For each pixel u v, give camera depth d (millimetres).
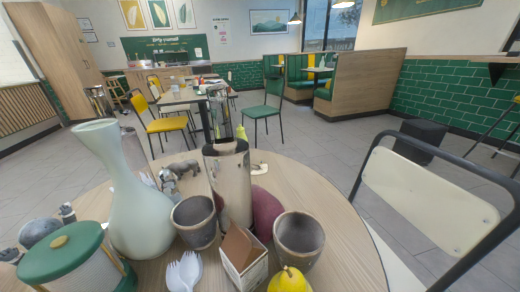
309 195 486
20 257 254
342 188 1594
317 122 3061
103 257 253
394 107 3092
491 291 886
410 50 2716
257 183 543
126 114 4140
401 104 2971
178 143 2636
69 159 2389
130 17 4470
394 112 3106
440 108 2478
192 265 331
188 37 4940
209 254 358
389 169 614
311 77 4321
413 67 2709
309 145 2344
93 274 243
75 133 235
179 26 4794
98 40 4521
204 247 359
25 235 262
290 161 641
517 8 1760
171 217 330
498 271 960
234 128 3038
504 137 1974
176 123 2012
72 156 2462
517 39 1845
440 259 1029
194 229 313
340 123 2960
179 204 362
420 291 522
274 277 269
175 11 4633
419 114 2740
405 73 2831
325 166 1906
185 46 5018
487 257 1024
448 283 454
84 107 3699
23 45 3034
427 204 506
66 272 210
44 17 2981
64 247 225
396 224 1245
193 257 342
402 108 2967
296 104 4157
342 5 3181
